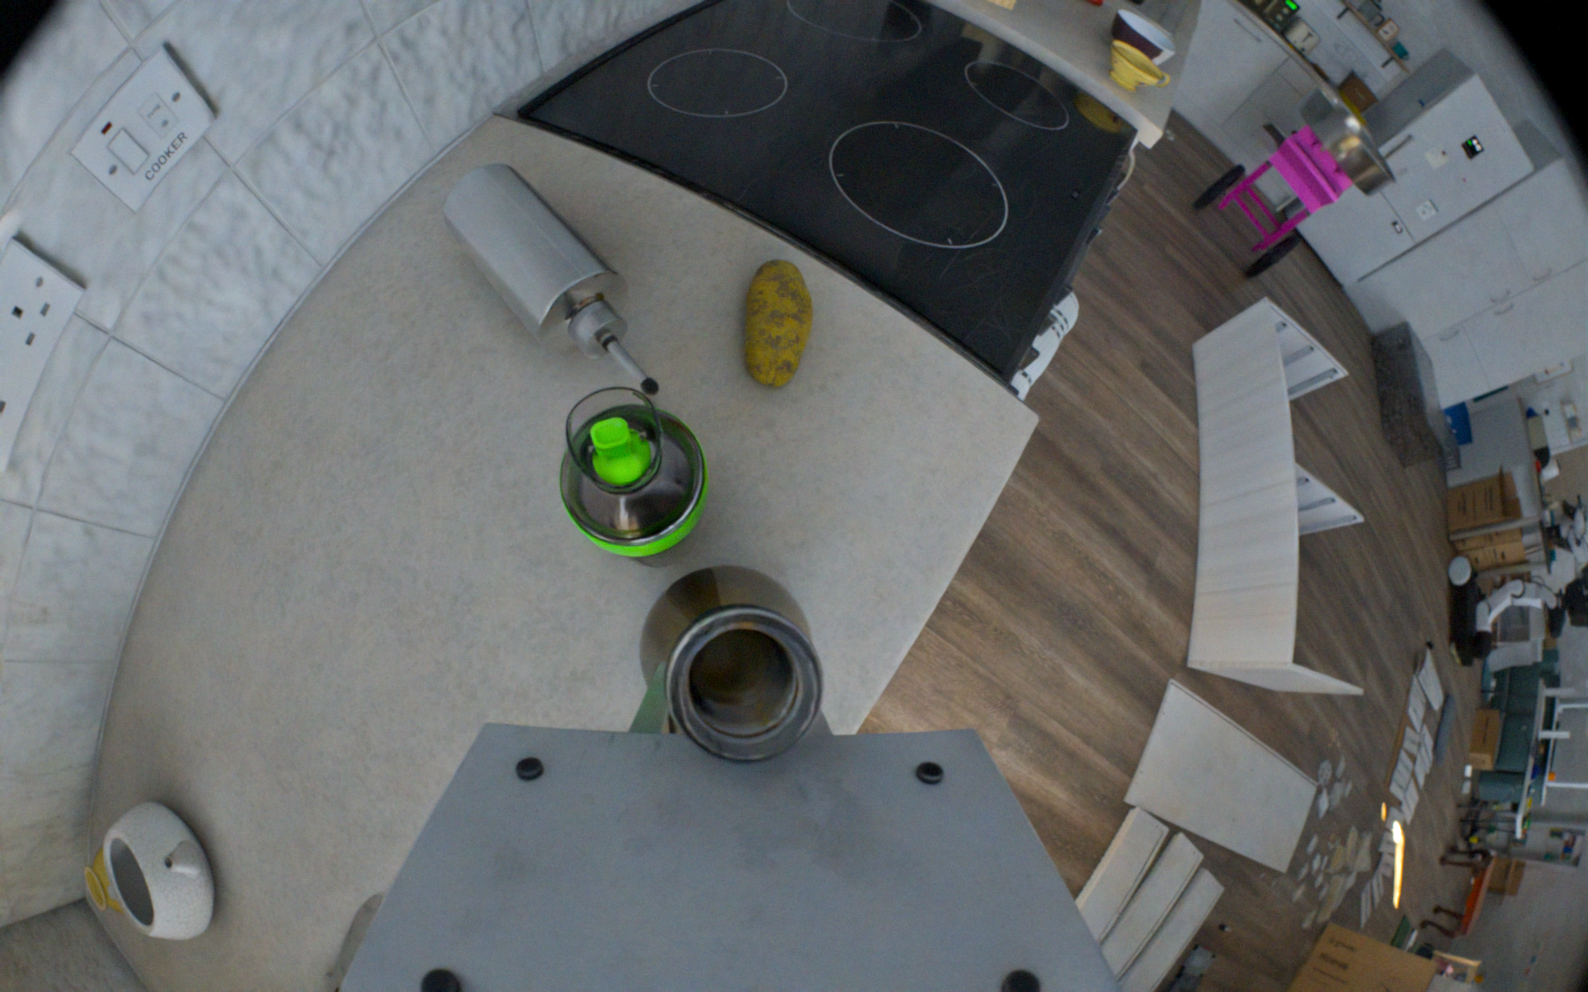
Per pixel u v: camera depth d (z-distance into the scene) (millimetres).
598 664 324
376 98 248
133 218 127
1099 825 1276
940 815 98
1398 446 1662
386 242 339
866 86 425
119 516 232
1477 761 1593
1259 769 1343
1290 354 1269
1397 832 1445
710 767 110
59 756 188
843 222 395
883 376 364
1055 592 1333
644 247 359
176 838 229
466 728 309
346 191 294
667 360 350
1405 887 1456
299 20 133
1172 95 497
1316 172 924
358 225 331
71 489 171
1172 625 1367
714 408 349
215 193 182
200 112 121
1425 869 1503
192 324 231
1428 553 1695
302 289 320
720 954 68
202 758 274
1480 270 786
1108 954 1199
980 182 420
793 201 393
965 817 97
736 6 431
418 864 75
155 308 188
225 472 303
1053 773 1278
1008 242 412
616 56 402
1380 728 1483
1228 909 1294
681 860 86
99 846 228
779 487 347
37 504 138
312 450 316
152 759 263
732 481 345
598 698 321
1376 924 1397
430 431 328
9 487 105
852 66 428
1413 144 696
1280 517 1079
